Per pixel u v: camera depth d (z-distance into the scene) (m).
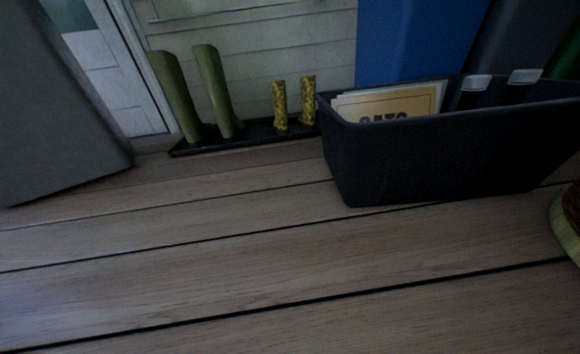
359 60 0.850
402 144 0.297
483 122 0.276
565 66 0.698
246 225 0.396
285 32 0.884
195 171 0.639
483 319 0.221
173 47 0.872
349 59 0.975
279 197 0.463
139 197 0.539
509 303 0.231
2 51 0.449
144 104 0.984
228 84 0.984
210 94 0.681
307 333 0.230
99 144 0.621
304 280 0.284
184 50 0.882
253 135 0.879
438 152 0.309
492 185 0.364
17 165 0.531
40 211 0.538
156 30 0.830
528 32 0.610
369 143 0.294
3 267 0.376
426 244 0.311
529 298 0.233
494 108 0.259
